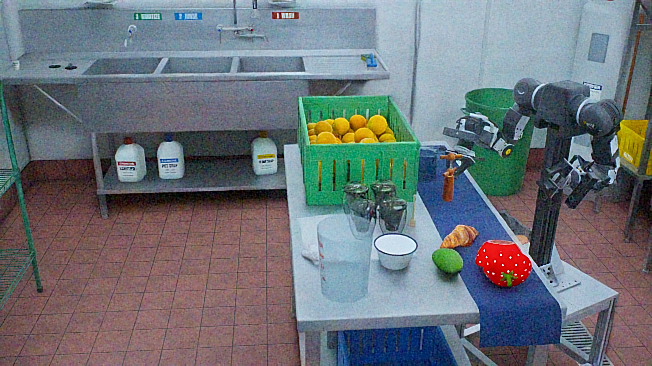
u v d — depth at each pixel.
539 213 2.355
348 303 1.664
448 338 2.531
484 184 4.266
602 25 3.881
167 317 3.015
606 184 2.086
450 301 1.677
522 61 4.421
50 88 4.192
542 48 4.396
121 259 3.489
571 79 4.233
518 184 4.298
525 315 1.642
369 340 2.336
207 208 4.070
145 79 3.554
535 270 1.822
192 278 3.325
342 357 2.211
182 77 3.569
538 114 2.227
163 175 3.978
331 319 1.605
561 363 2.745
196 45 4.122
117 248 3.597
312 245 1.909
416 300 1.680
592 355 2.517
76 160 4.396
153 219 3.924
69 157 4.393
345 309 1.640
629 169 3.629
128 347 2.811
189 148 4.449
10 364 2.698
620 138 3.815
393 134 2.533
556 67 4.461
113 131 3.660
